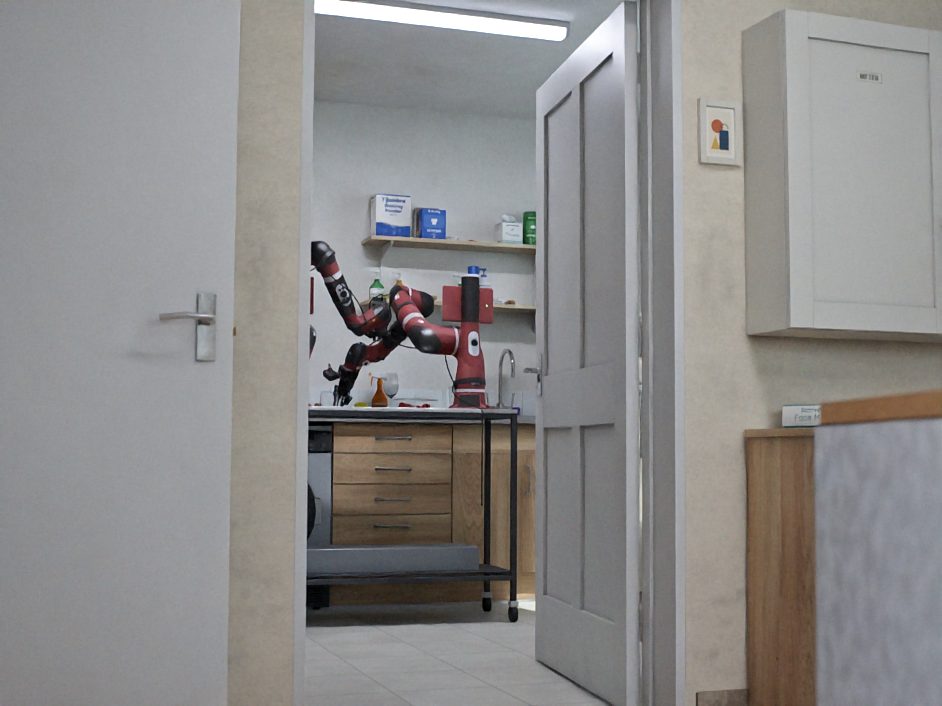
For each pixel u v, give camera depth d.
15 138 2.707
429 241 6.666
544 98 4.629
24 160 2.712
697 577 3.490
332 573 5.473
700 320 3.547
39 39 2.741
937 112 3.586
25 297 2.696
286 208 3.194
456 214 6.959
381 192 6.831
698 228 3.565
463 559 5.641
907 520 1.027
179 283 2.841
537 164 4.704
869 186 3.503
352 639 5.071
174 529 2.801
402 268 6.840
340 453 6.058
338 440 6.058
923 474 0.999
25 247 2.702
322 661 4.534
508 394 6.970
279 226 3.185
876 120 3.526
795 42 3.449
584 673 4.014
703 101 3.576
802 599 3.269
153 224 2.824
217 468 2.851
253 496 3.119
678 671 3.453
